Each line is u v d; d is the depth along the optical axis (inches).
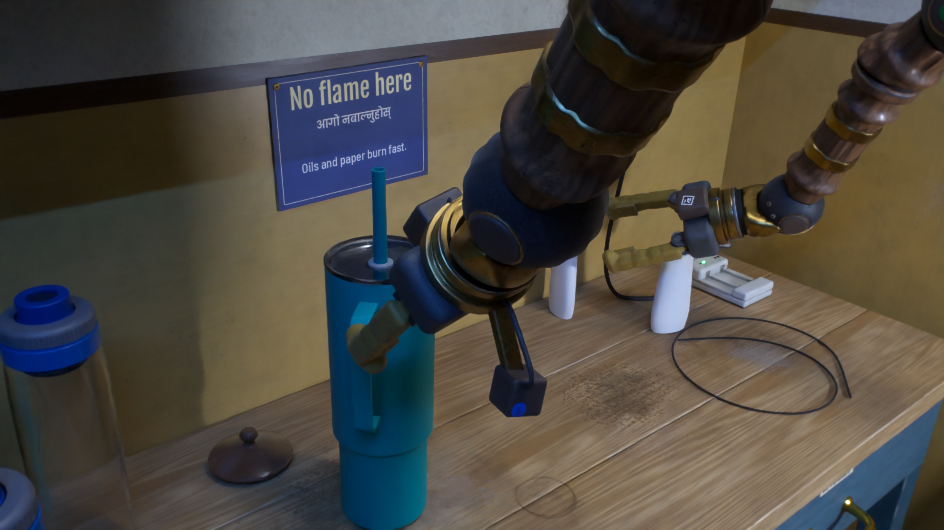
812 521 36.02
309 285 36.17
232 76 30.71
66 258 29.10
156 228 30.82
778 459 34.26
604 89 11.81
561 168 13.63
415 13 34.90
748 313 45.83
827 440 35.54
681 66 11.19
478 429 35.48
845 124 34.13
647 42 10.80
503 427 35.66
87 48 27.23
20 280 28.37
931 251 45.66
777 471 33.56
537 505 31.30
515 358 18.92
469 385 38.53
